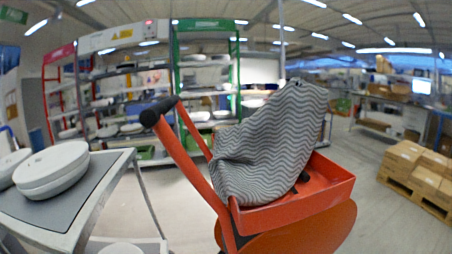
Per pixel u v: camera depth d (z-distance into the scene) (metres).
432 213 0.674
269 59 2.516
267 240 0.393
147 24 1.361
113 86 9.326
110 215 1.094
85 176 0.366
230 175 0.316
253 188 0.311
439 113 1.255
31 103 1.860
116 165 0.462
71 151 0.343
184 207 1.337
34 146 1.669
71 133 1.566
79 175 0.326
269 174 0.343
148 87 1.973
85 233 0.194
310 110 0.319
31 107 1.872
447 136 1.267
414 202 0.927
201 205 1.375
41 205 0.186
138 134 1.804
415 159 1.049
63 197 0.249
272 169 0.343
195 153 2.060
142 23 1.390
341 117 4.765
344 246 0.815
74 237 0.163
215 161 0.411
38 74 1.999
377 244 0.724
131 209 1.227
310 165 0.436
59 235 0.147
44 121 2.451
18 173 0.156
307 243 0.464
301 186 0.356
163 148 1.982
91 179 0.356
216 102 7.799
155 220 0.727
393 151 1.301
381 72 2.461
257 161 0.372
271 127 0.342
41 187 0.189
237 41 1.810
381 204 1.094
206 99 7.629
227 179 0.301
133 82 8.248
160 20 1.445
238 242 0.449
